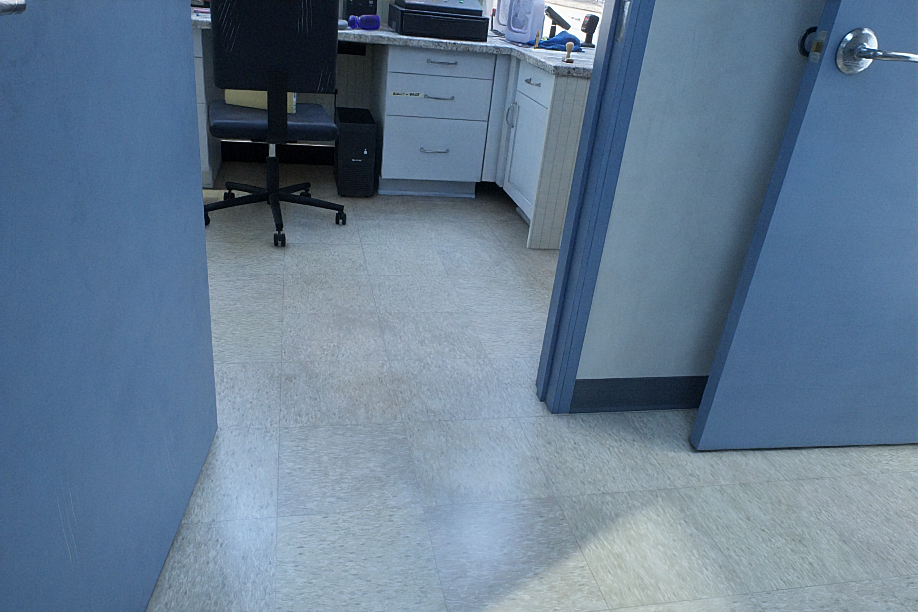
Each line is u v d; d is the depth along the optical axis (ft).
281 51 7.883
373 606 4.054
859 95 4.503
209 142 10.306
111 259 3.056
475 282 8.449
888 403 5.857
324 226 9.661
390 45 10.002
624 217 5.344
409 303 7.736
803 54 5.018
